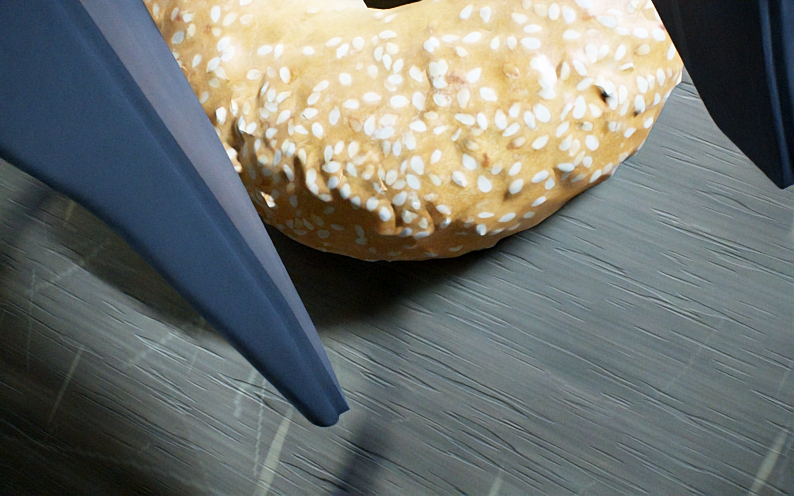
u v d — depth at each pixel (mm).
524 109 159
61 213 218
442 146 162
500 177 163
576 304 179
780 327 167
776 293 168
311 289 196
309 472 192
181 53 180
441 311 187
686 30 103
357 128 164
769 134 97
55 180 77
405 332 189
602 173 167
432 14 168
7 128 74
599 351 176
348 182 167
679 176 175
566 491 176
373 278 192
